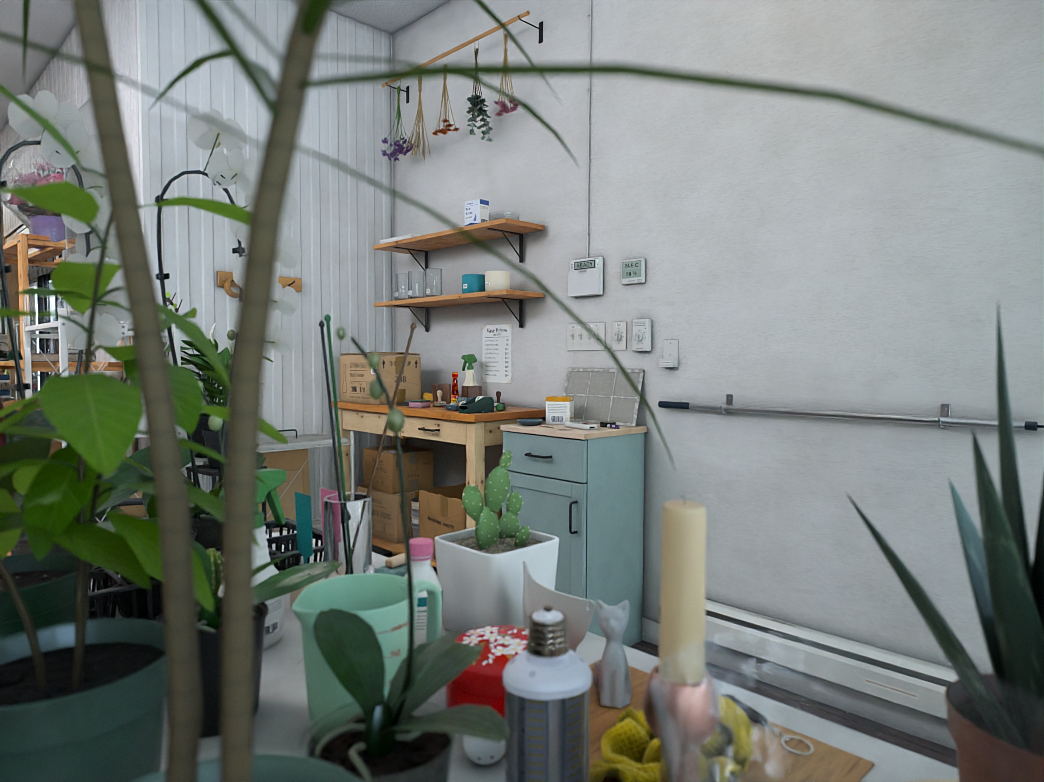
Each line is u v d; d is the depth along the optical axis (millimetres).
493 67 223
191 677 305
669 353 2642
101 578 1038
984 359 1915
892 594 2105
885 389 2100
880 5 2076
